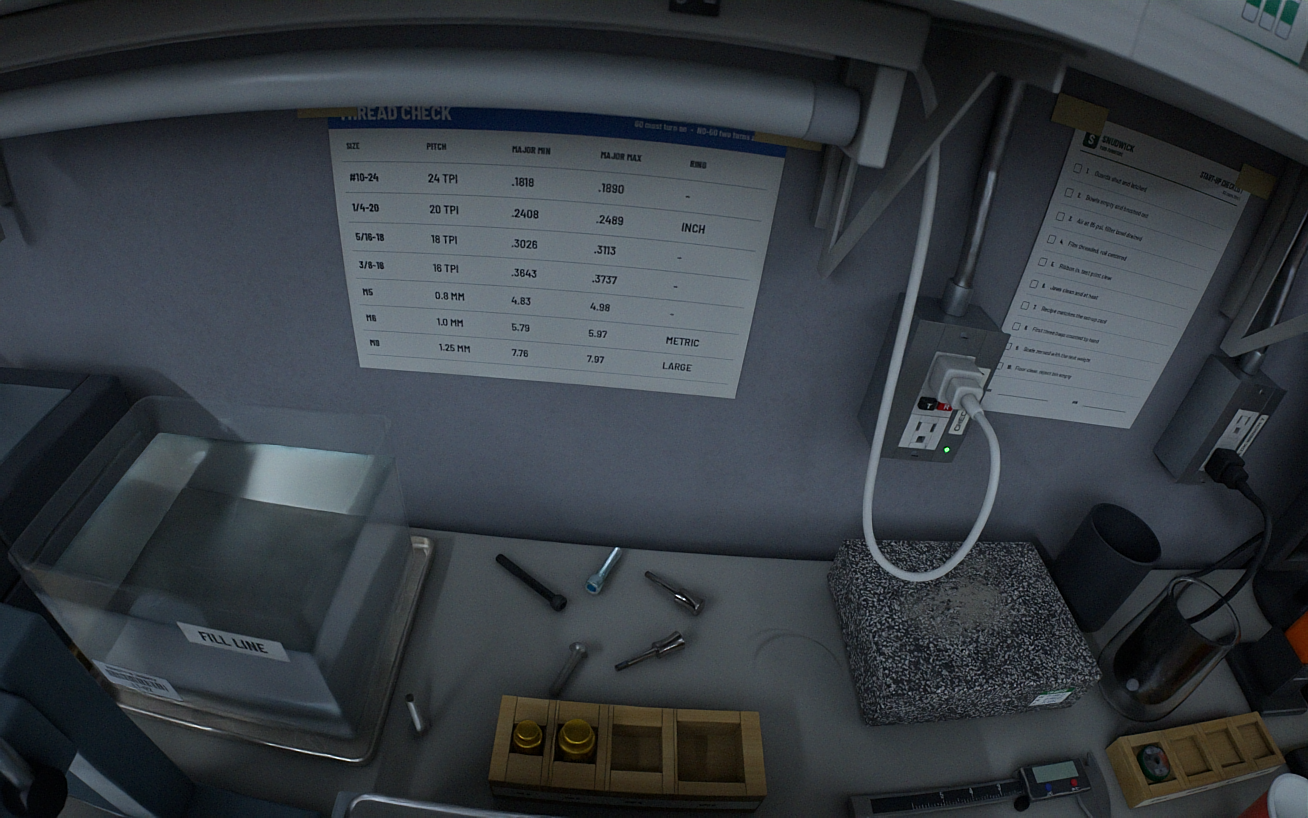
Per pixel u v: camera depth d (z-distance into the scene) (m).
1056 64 0.159
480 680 0.449
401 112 0.367
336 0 0.198
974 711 0.429
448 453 0.545
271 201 0.404
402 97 0.240
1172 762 0.382
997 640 0.441
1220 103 0.145
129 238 0.417
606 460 0.544
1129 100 0.332
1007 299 0.434
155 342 0.478
